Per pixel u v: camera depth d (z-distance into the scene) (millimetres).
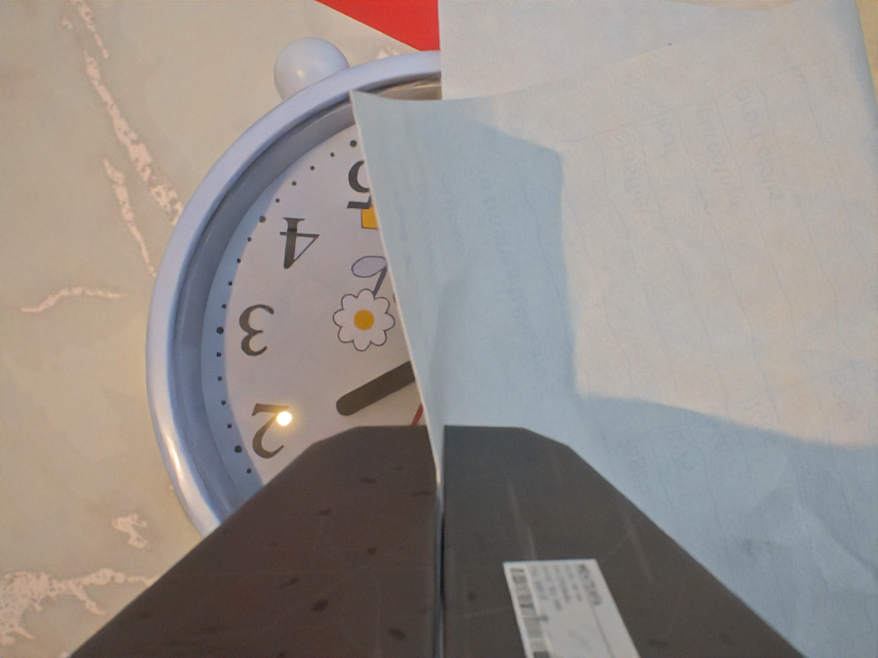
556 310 117
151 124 175
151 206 176
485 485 80
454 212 107
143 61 175
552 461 85
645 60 122
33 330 178
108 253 177
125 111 176
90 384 178
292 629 59
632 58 122
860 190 122
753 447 121
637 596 63
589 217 120
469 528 72
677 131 122
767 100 122
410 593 63
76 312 177
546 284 117
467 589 63
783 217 122
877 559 124
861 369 122
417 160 96
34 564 179
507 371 112
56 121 177
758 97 122
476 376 108
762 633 59
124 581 178
